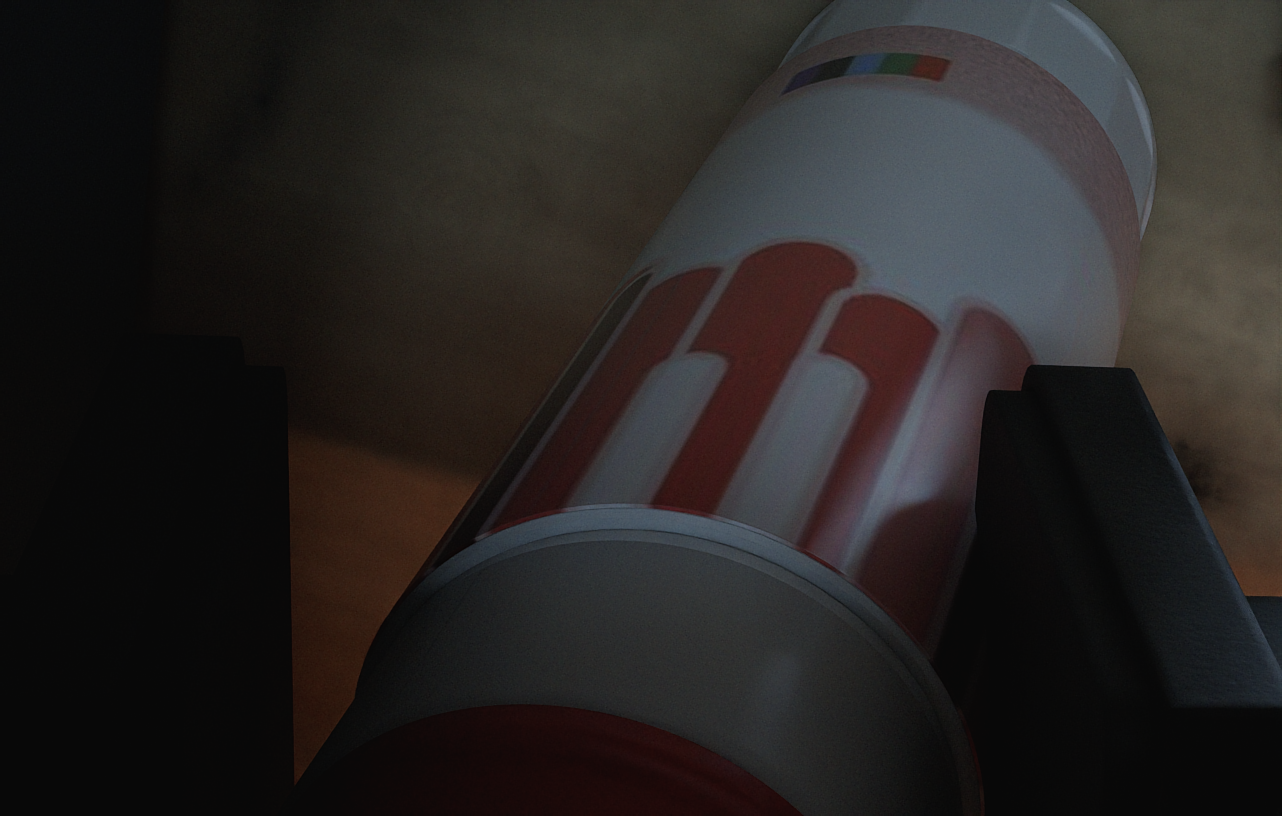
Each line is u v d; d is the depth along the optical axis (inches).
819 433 5.34
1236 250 8.42
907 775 4.86
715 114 8.37
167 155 8.60
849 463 5.31
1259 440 8.71
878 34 7.42
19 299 7.66
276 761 5.17
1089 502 4.77
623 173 8.49
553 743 4.39
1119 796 4.18
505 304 8.73
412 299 8.75
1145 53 8.16
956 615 5.25
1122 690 4.23
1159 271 8.48
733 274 5.93
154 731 3.88
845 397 5.50
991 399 5.38
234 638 4.47
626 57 8.31
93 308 8.24
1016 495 5.05
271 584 5.00
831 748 4.67
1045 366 5.39
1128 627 4.41
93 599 4.03
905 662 5.06
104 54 7.77
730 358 5.53
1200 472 8.78
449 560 5.06
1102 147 7.47
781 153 6.64
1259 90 8.18
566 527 4.99
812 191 6.36
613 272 8.64
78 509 4.31
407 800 4.45
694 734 4.48
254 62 8.43
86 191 7.93
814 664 4.80
